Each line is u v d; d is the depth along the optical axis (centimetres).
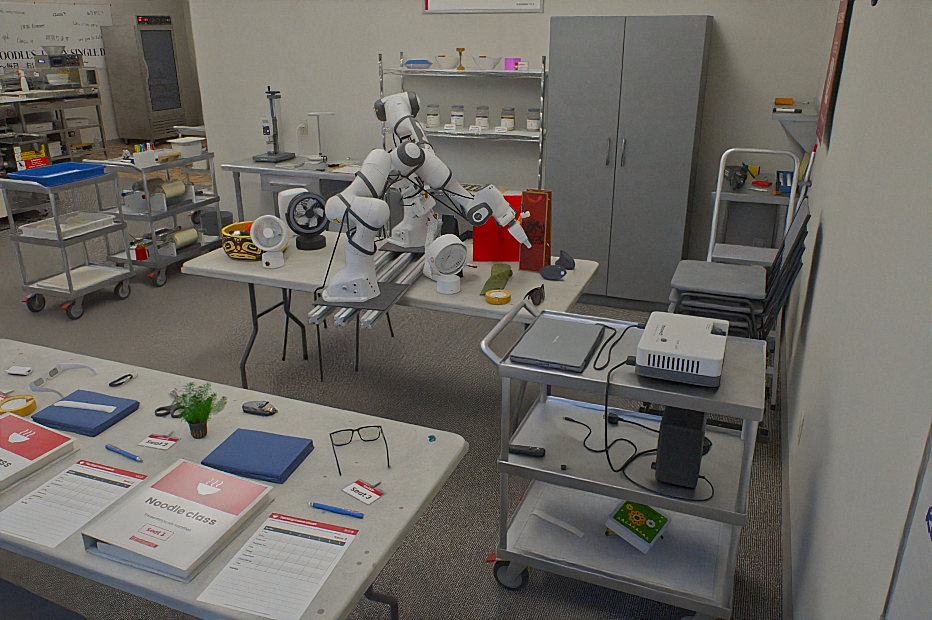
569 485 214.9
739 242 483.1
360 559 149.8
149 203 502.8
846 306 198.0
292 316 392.3
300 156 578.9
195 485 166.8
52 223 482.3
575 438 236.6
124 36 1087.0
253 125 596.9
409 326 456.5
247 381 386.3
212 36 583.3
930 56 136.2
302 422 201.8
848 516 153.7
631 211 455.3
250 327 455.7
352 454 186.6
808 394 259.6
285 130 587.0
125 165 487.4
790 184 410.2
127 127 1143.6
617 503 257.5
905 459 113.7
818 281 279.0
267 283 321.2
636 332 235.2
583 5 470.4
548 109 453.6
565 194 467.7
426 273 315.0
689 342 203.8
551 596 240.0
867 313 164.6
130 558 148.8
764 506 284.6
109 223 485.1
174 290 520.2
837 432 183.5
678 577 222.8
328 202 272.9
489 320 465.4
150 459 184.7
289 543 154.4
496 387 379.1
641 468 220.4
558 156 461.1
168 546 148.1
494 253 338.1
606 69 432.6
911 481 108.5
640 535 233.4
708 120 465.2
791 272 288.9
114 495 170.4
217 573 146.1
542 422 246.2
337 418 203.8
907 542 101.1
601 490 211.3
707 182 478.0
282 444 186.7
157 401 213.4
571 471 219.0
